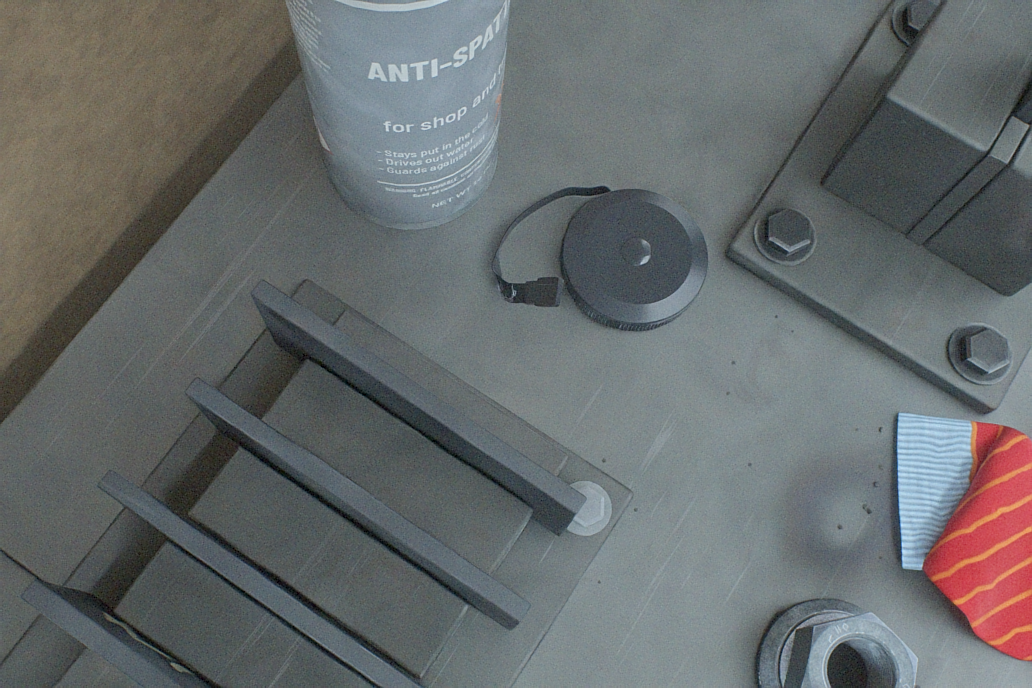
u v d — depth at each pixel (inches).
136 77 15.50
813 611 13.87
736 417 14.94
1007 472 14.29
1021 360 14.96
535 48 16.56
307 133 15.97
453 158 13.85
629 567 14.27
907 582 14.36
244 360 14.65
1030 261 14.23
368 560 13.06
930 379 15.09
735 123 16.32
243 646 12.71
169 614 12.78
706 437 14.84
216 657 12.66
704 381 15.08
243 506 13.19
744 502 14.59
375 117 12.58
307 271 15.32
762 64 16.65
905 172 14.20
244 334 15.00
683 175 16.02
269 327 13.95
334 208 15.63
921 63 13.33
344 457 13.43
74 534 14.09
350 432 13.53
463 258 15.48
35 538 14.05
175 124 17.18
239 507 13.19
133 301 15.08
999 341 14.73
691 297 15.01
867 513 14.62
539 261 15.51
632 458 14.71
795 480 14.71
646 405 14.94
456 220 15.65
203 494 13.22
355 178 14.45
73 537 14.08
